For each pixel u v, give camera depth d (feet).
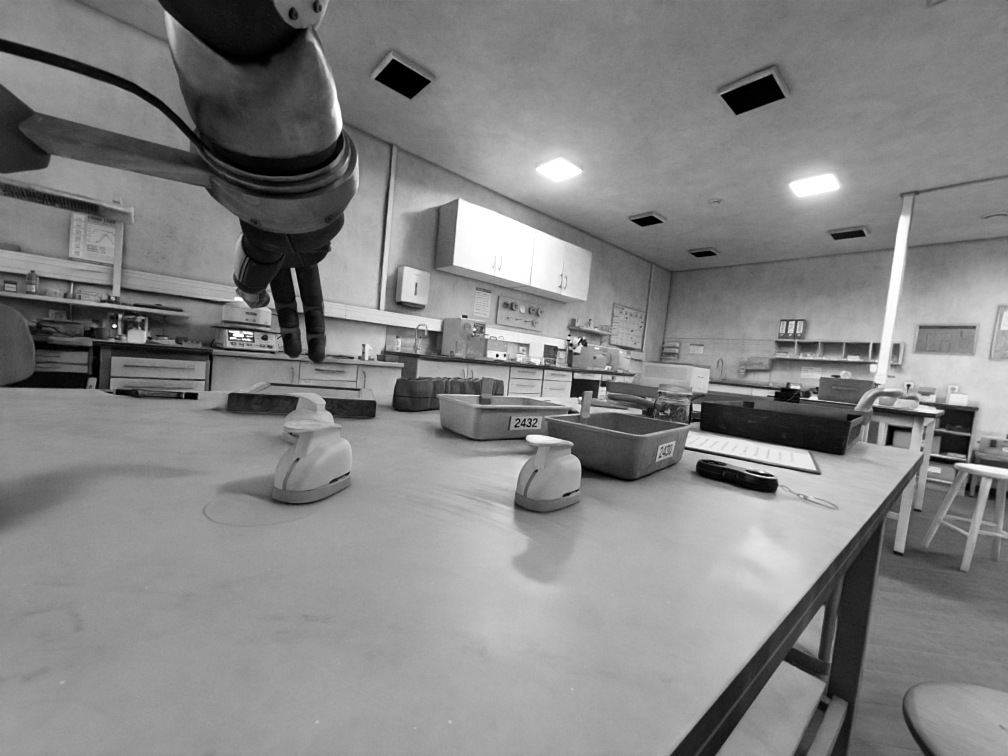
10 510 0.770
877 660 4.567
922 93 7.667
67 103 7.465
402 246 12.017
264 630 0.518
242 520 0.821
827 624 3.608
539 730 0.414
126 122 7.989
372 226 11.373
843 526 1.137
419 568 0.703
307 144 0.502
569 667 0.505
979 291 14.090
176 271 8.724
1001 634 5.331
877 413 8.003
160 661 0.455
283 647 0.493
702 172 11.372
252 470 1.133
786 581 0.783
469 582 0.674
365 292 11.443
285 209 0.542
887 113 8.298
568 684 0.478
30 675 0.421
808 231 14.886
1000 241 13.782
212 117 0.465
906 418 7.695
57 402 1.794
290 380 8.755
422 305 12.275
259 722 0.394
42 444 1.185
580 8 6.551
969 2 5.848
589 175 12.185
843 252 16.757
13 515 0.752
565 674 0.493
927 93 7.655
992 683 4.369
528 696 0.455
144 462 1.114
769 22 6.478
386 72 8.333
